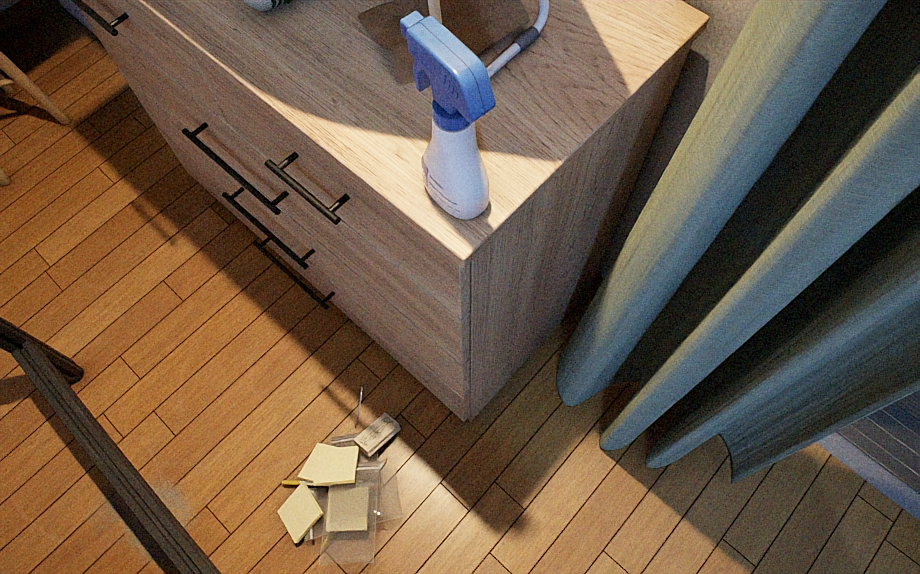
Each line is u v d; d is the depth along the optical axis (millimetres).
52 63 1788
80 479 1302
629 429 1123
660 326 1045
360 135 684
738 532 1228
